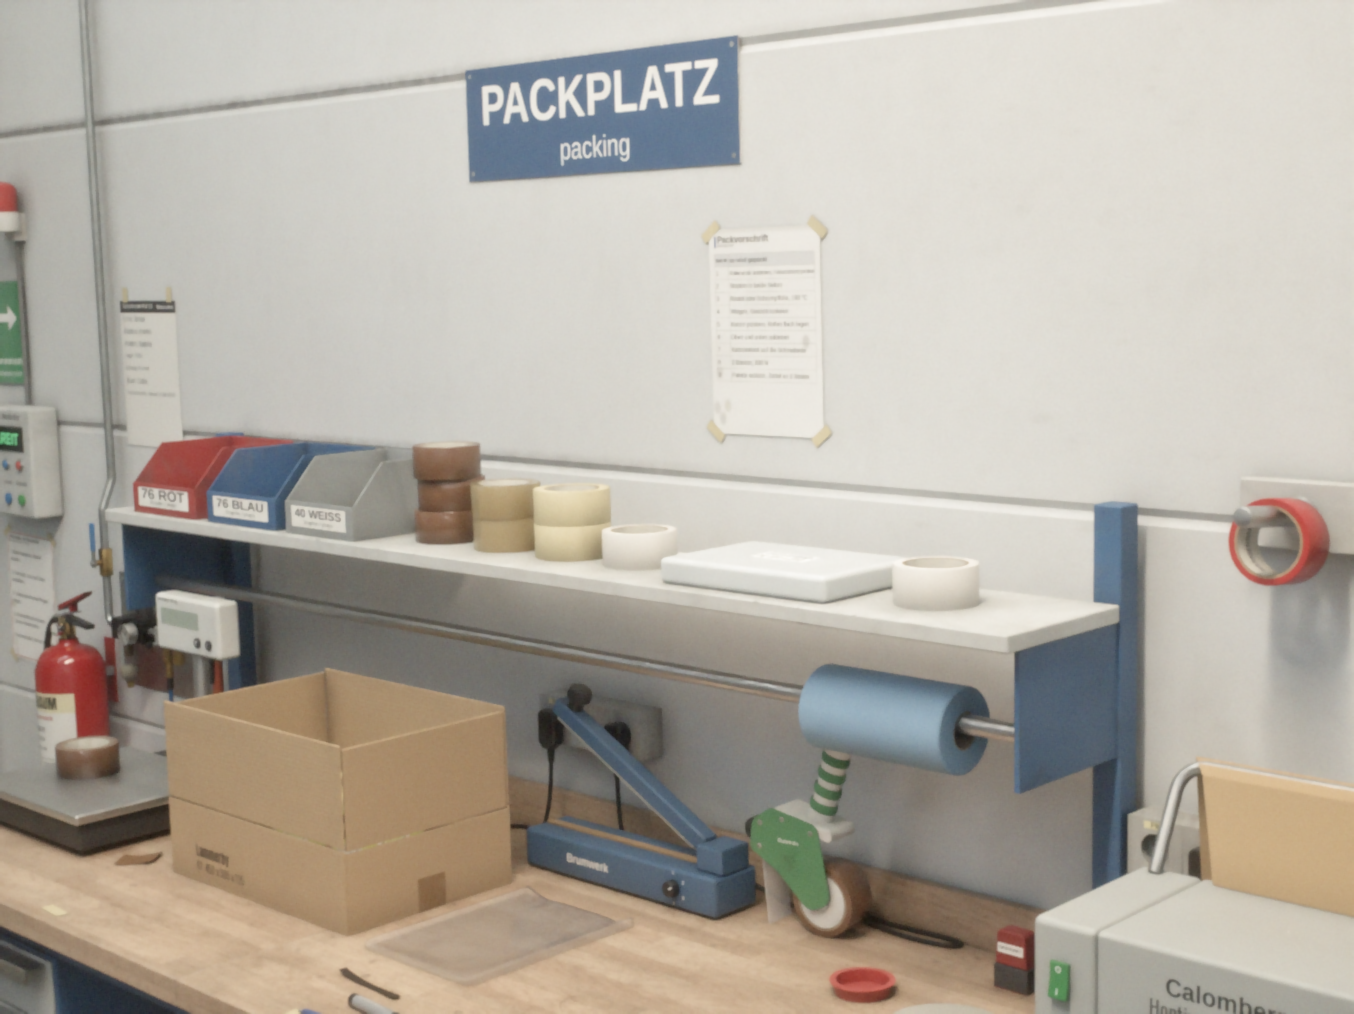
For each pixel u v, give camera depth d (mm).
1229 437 2287
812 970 2533
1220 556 2312
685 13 2812
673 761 2998
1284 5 2182
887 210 2598
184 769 2955
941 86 2516
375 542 3016
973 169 2496
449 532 2969
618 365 2987
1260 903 2008
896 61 2561
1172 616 2366
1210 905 2006
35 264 4205
